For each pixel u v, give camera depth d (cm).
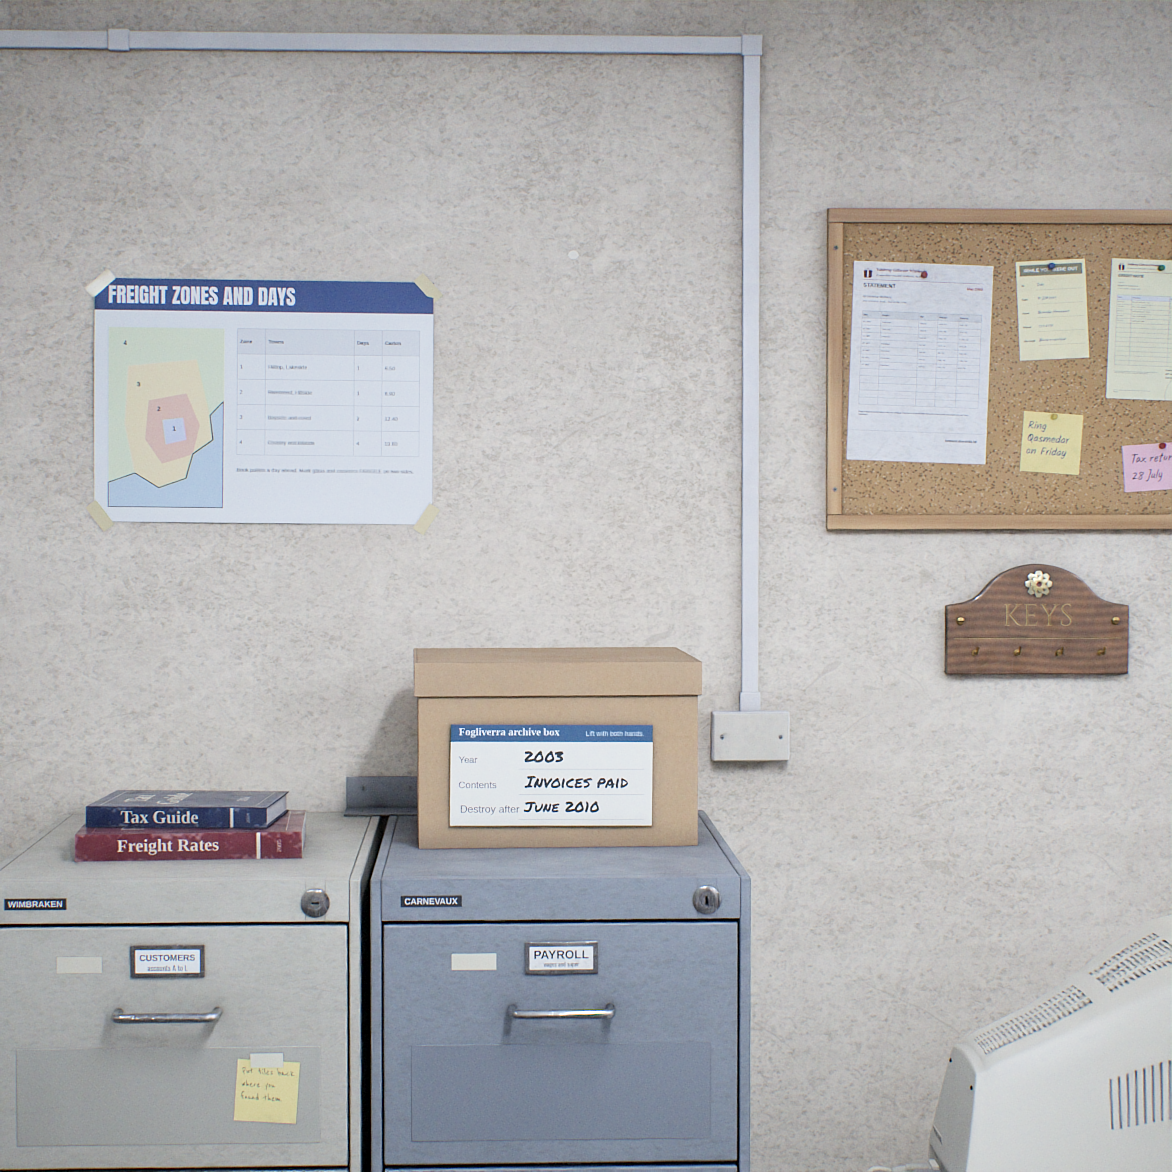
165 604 347.1
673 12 347.3
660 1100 288.7
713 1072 289.0
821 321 350.0
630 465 349.5
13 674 346.5
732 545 350.6
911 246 349.0
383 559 348.3
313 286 346.1
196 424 346.0
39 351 345.0
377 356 346.9
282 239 346.0
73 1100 285.5
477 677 310.2
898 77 349.2
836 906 353.2
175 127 344.7
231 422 346.3
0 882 284.3
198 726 348.0
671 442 349.6
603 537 349.7
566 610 349.8
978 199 350.4
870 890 353.4
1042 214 349.0
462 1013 287.3
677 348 349.2
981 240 349.4
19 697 346.7
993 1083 285.9
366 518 347.8
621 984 288.1
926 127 349.6
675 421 349.5
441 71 346.1
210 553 347.2
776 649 351.4
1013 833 354.0
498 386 348.2
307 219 346.0
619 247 348.2
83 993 285.2
